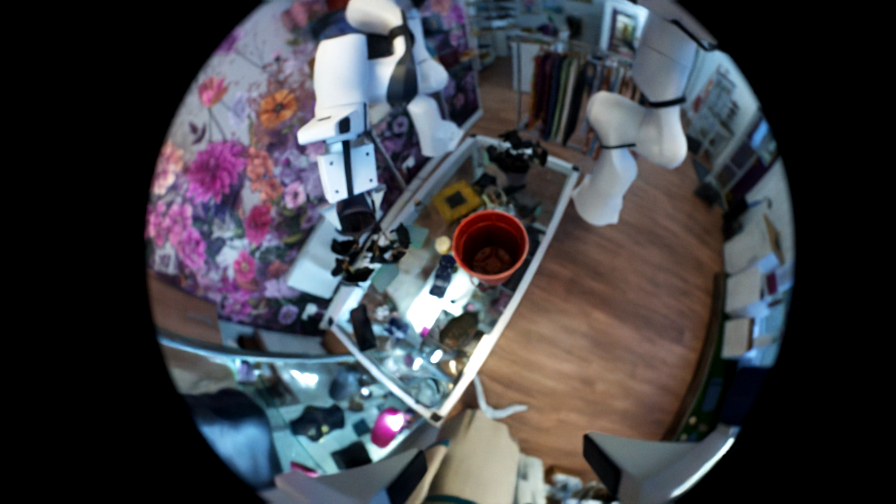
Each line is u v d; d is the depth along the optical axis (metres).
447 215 0.644
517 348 1.254
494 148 0.559
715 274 1.062
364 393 0.500
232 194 0.518
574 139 1.965
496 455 0.425
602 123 0.320
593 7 1.904
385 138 1.329
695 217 1.347
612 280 1.317
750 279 0.553
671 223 1.387
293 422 0.302
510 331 1.308
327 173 0.252
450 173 0.796
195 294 0.365
